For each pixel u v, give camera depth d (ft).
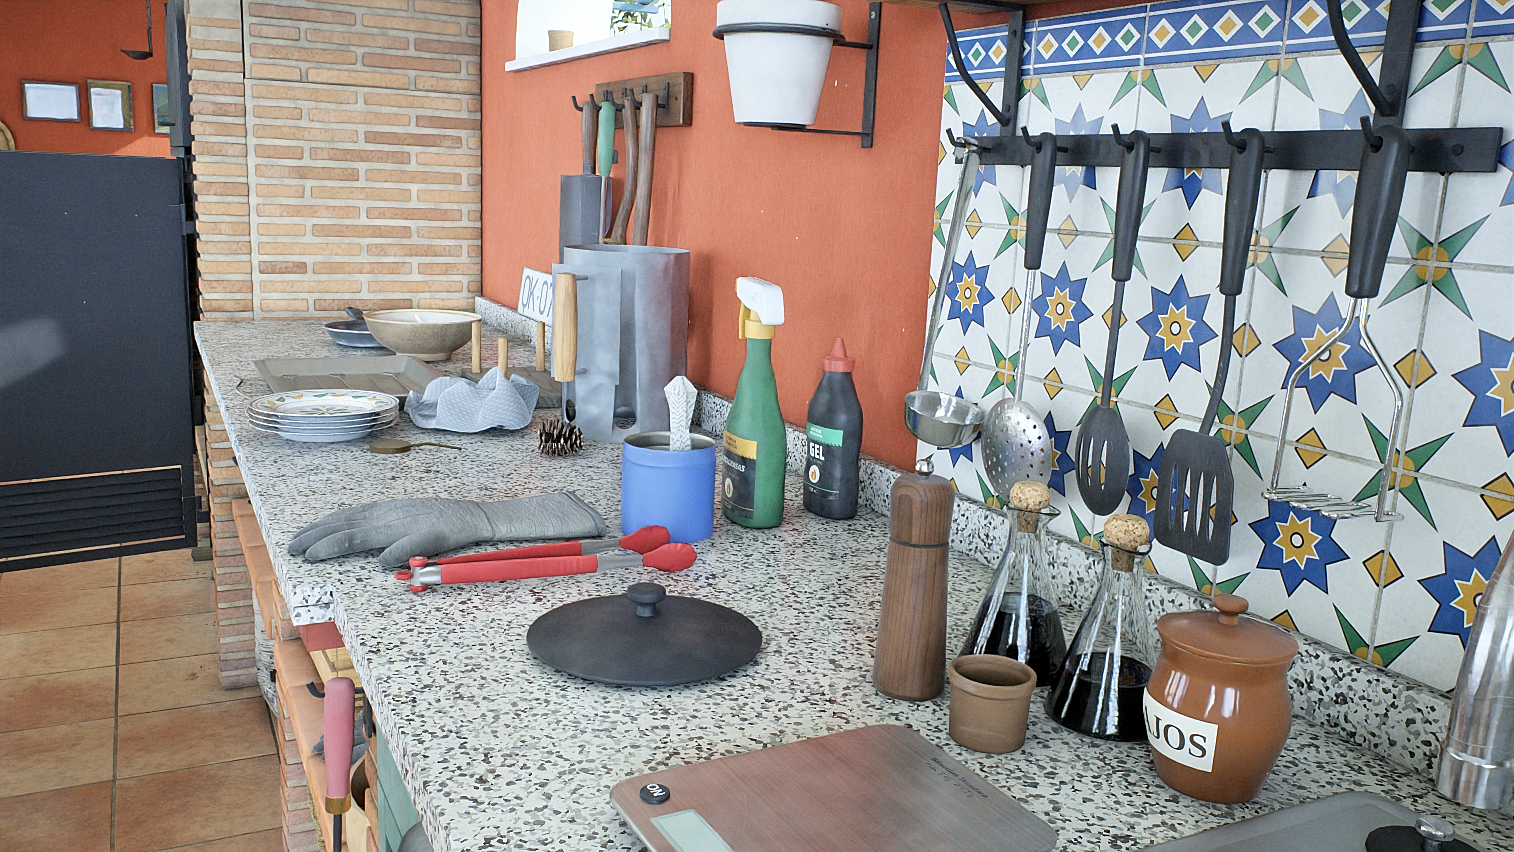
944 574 2.922
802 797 2.335
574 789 2.457
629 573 3.801
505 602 3.498
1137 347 3.433
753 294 4.277
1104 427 3.365
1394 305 2.724
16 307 8.777
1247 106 3.051
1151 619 3.385
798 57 4.269
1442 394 2.634
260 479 4.713
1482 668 1.464
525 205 8.827
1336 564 2.892
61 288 8.926
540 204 8.500
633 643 3.040
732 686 2.990
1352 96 2.788
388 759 3.538
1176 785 2.549
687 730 2.741
